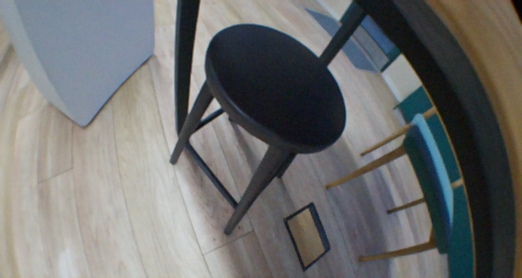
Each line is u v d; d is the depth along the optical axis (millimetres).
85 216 477
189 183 629
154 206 567
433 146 467
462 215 848
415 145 378
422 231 1007
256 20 1189
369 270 719
